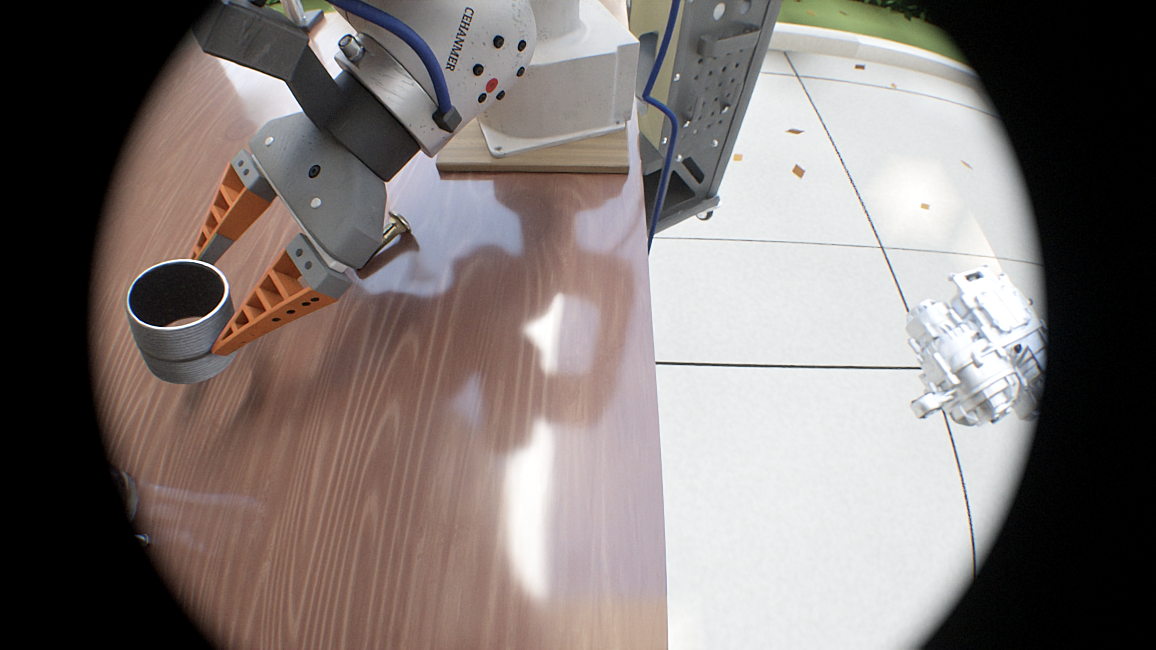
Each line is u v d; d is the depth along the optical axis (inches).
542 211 13.65
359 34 7.96
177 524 8.79
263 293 8.43
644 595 8.23
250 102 17.99
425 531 8.92
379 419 10.21
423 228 13.37
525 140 14.53
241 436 9.98
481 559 8.63
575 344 11.17
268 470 9.56
